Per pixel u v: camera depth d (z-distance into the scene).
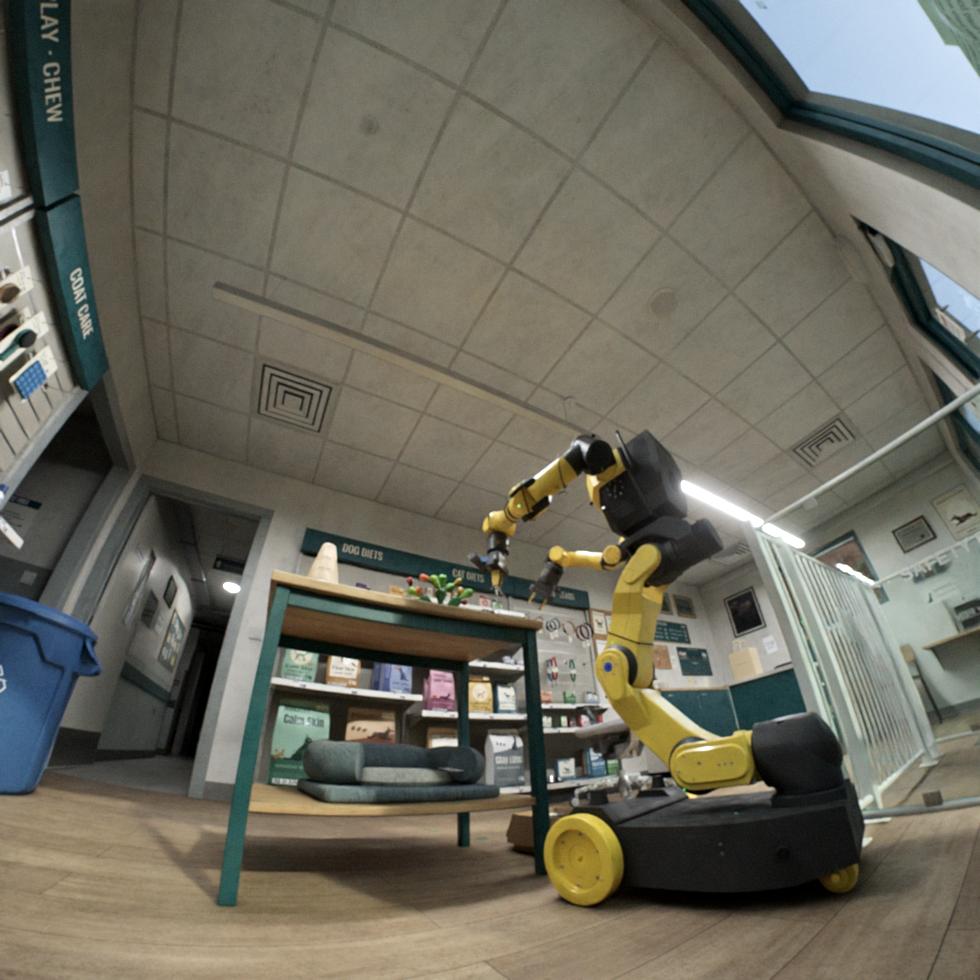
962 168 0.577
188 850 0.897
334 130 1.391
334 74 1.213
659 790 1.016
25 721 1.033
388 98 1.309
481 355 2.427
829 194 1.313
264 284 1.949
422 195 1.655
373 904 0.707
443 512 3.848
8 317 1.021
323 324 1.840
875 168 0.842
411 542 3.642
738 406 2.773
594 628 4.175
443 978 0.424
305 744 2.097
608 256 1.912
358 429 2.912
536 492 1.315
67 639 1.262
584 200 1.683
